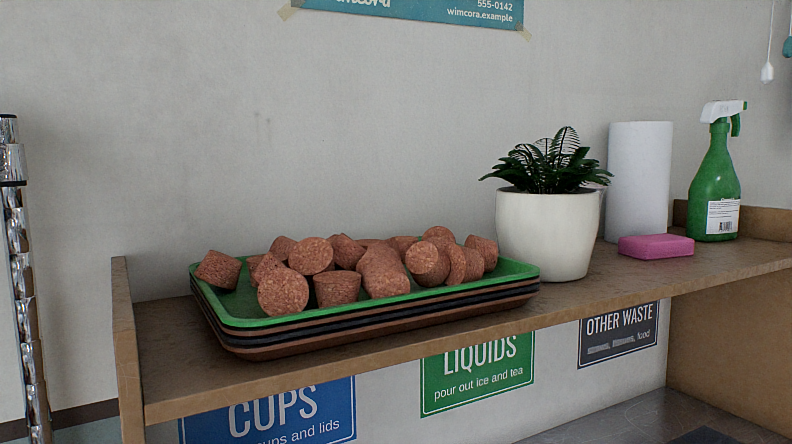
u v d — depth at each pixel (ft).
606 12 3.295
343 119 2.521
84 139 2.012
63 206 2.005
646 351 3.862
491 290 1.871
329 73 2.458
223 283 1.926
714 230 3.231
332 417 2.638
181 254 2.236
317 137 2.468
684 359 3.880
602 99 3.374
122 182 2.093
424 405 2.914
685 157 3.879
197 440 2.320
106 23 2.000
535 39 3.041
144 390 1.383
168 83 2.130
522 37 2.993
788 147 4.584
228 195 2.301
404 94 2.666
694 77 3.813
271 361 1.557
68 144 1.989
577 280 2.411
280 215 2.427
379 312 1.682
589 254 2.401
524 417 3.318
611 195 3.255
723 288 3.587
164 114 2.137
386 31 2.574
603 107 3.388
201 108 2.203
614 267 2.646
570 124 3.262
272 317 1.501
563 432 3.407
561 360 3.421
